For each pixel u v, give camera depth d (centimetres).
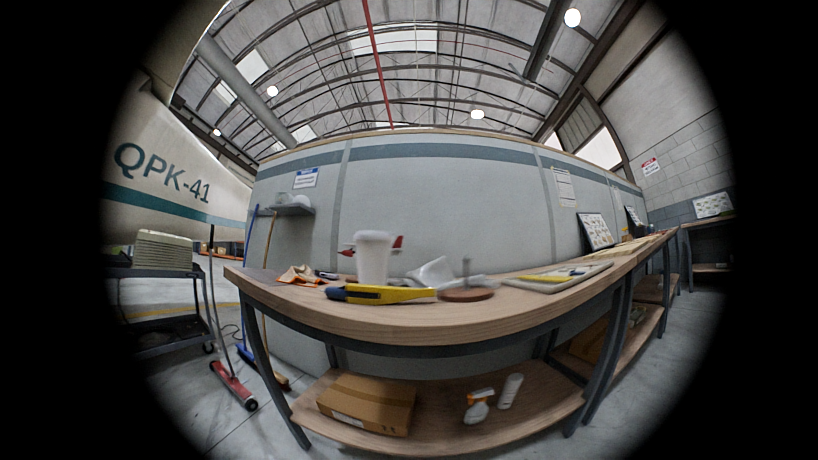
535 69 190.6
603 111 134.7
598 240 64.7
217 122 190.4
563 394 17.6
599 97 122.4
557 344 61.6
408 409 30.2
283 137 385.2
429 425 24.3
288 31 126.2
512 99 391.3
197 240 52.4
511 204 85.9
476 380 53.8
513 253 80.1
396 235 84.4
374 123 669.1
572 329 62.7
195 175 43.4
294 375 53.0
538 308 18.5
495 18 136.3
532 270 68.1
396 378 65.0
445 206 86.8
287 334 70.1
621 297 17.7
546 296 22.2
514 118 464.1
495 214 85.0
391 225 85.5
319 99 462.1
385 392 40.6
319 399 24.9
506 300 26.8
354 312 22.3
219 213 86.1
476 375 58.8
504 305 23.9
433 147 94.8
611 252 33.5
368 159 94.5
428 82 428.3
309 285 35.1
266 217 89.7
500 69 297.7
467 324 18.8
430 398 43.1
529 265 78.0
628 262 16.9
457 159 92.6
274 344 66.3
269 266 81.6
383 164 93.3
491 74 279.0
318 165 95.8
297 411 16.3
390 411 28.2
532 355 58.9
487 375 56.2
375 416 24.2
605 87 95.3
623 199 82.6
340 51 285.4
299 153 99.8
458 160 92.5
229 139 272.6
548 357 53.1
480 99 442.5
